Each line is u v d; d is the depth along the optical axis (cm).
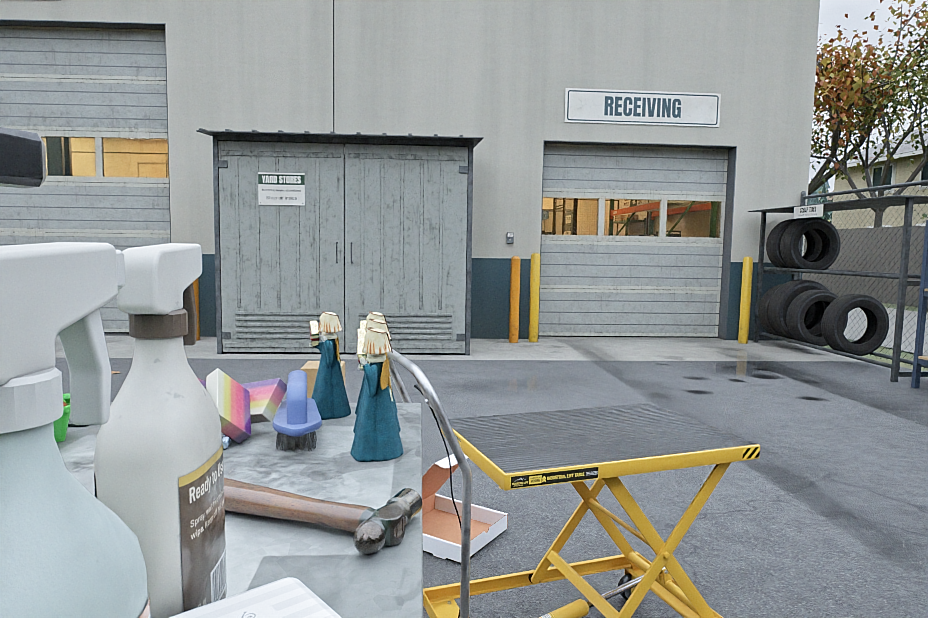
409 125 754.1
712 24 763.6
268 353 653.9
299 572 51.0
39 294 20.2
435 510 268.1
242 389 88.9
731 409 451.9
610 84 763.6
